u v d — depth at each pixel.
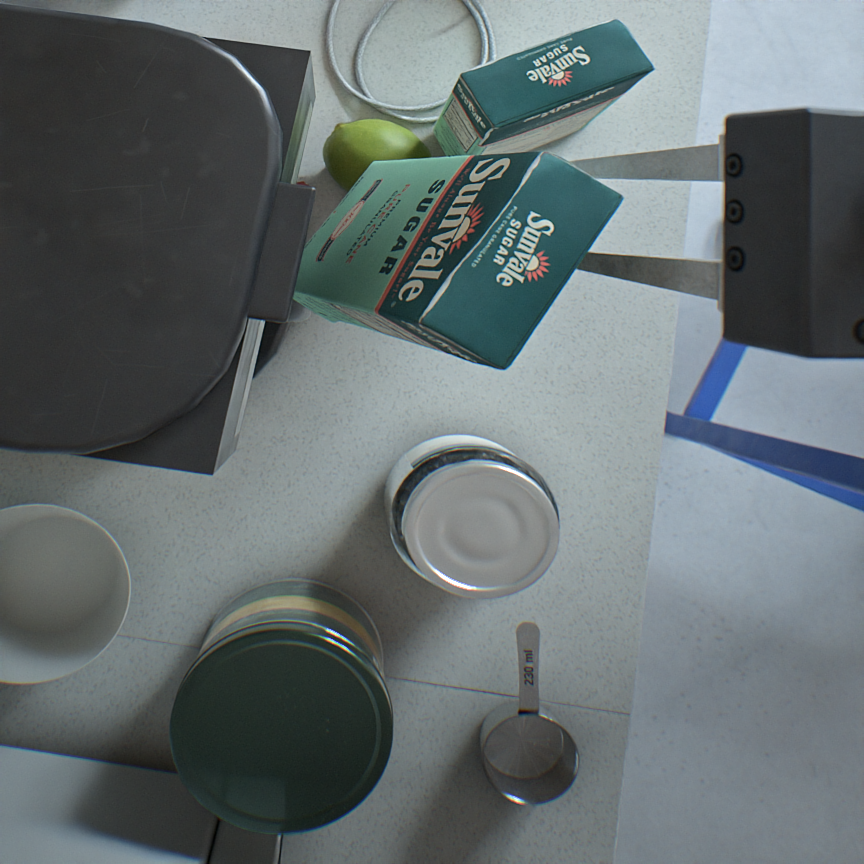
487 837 0.640
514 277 0.424
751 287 0.274
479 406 0.714
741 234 0.280
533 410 0.713
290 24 0.797
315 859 0.636
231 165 0.434
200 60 0.448
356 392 0.717
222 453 0.438
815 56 1.722
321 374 0.721
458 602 0.678
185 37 0.451
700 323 1.596
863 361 1.579
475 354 0.416
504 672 0.666
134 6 0.801
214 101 0.442
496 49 0.790
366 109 0.777
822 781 1.416
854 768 1.421
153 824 0.569
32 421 0.404
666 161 0.455
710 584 1.488
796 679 1.453
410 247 0.467
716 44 1.729
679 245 0.746
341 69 0.786
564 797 0.646
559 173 0.438
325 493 0.698
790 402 1.561
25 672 0.628
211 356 0.411
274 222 0.434
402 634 0.673
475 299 0.418
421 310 0.420
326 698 0.553
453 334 0.414
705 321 1.597
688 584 1.488
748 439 1.143
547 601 0.678
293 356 0.724
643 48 0.790
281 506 0.696
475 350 0.415
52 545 0.688
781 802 1.409
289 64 0.466
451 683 0.664
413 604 0.678
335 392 0.717
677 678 1.453
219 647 0.560
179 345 0.413
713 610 1.479
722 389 1.375
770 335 0.265
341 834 0.640
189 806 0.596
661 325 0.730
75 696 0.663
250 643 0.560
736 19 1.742
